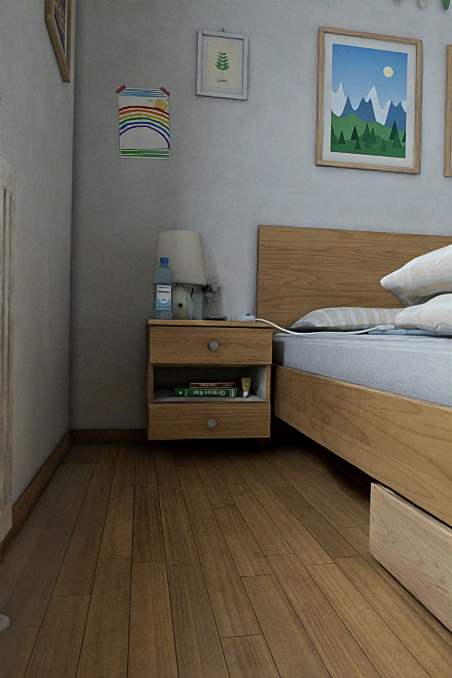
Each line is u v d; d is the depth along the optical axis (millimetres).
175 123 2084
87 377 2043
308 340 1604
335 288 2164
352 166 2199
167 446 2024
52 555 1023
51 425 1632
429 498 840
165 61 2071
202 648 731
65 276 1879
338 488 1512
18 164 1140
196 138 2100
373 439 1047
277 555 1046
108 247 2047
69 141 1912
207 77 2095
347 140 2204
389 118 2237
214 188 2118
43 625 779
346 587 917
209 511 1297
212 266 2123
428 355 923
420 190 2282
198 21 2092
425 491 853
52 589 889
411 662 707
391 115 2238
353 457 1143
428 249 2236
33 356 1340
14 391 1142
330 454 1942
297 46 2168
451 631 759
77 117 2015
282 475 1641
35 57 1290
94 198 2033
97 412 2053
